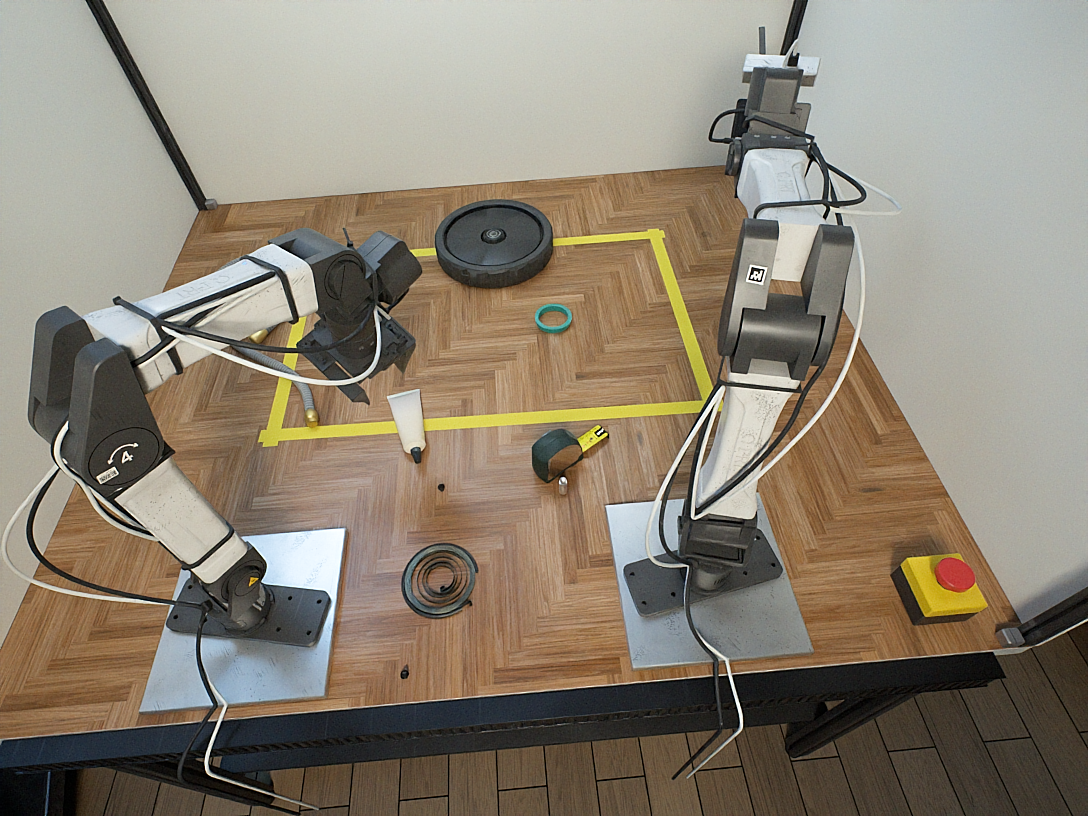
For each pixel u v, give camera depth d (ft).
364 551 2.834
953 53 2.628
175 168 4.331
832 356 3.456
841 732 3.987
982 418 2.636
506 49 3.946
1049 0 2.156
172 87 3.976
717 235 4.174
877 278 3.313
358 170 4.519
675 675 2.446
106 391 1.519
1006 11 2.340
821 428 3.155
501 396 3.374
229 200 4.631
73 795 4.779
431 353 3.598
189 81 3.956
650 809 4.570
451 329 3.715
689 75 4.159
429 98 4.151
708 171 4.660
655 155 4.601
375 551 2.831
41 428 1.645
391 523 2.918
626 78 4.144
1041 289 2.288
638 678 2.445
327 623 2.586
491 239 4.021
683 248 4.103
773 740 4.816
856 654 2.467
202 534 2.093
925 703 4.934
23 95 3.000
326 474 3.104
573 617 2.606
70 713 2.450
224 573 2.226
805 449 3.080
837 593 2.623
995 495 2.599
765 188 1.958
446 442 3.197
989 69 2.444
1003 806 4.493
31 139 3.028
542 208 4.451
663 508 2.013
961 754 4.706
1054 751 4.693
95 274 3.411
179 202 4.347
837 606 2.589
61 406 1.629
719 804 4.571
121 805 4.724
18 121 2.956
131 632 2.643
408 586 2.699
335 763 4.178
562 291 3.886
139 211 3.866
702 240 4.147
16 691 2.511
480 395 3.384
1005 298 2.459
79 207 3.327
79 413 1.528
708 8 3.846
